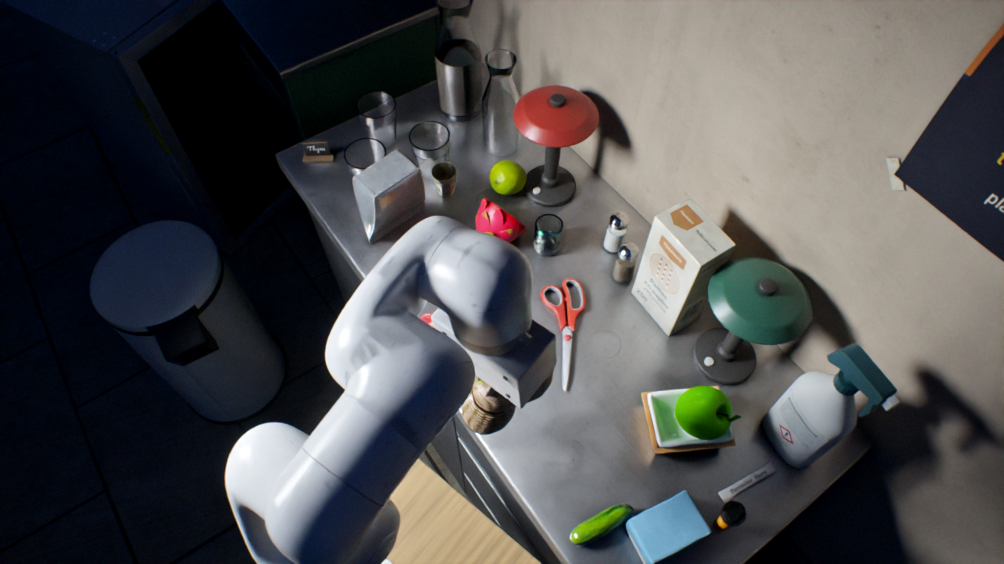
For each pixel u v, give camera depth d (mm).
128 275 1537
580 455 1010
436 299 557
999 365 762
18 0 1693
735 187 1004
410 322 533
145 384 2047
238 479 582
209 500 1862
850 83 748
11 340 2127
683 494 944
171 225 1621
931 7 628
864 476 1085
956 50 629
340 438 490
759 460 1007
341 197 1279
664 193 1163
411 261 548
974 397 815
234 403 1884
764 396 1062
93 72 1724
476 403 765
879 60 702
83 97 1906
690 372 1084
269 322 2165
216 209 2121
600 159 1282
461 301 534
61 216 2401
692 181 1083
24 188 2475
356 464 484
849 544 1220
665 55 986
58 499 1855
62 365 2080
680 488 984
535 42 1266
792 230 949
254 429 605
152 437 1957
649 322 1133
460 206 1268
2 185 2483
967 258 730
